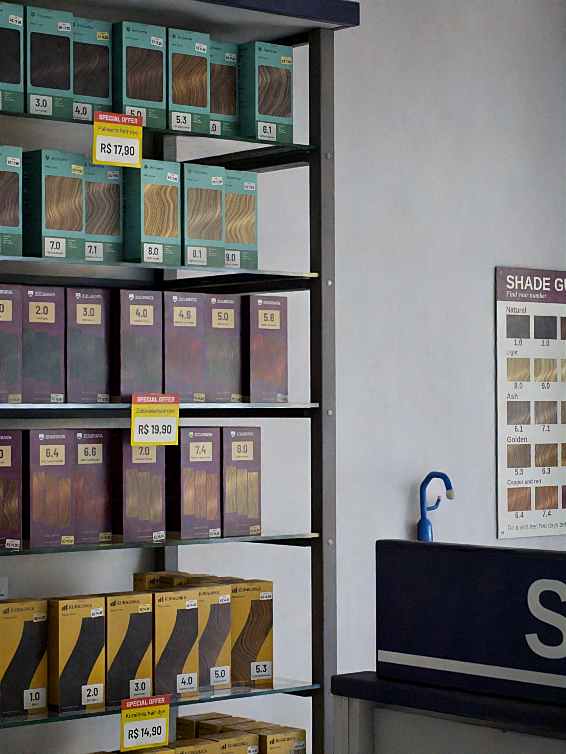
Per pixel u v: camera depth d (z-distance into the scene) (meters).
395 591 1.489
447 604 1.445
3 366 2.667
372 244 3.710
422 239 3.797
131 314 2.806
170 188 2.859
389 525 3.727
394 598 1.490
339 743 1.526
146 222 2.825
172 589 2.883
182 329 2.867
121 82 2.807
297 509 3.577
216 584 2.962
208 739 2.931
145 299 2.823
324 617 2.995
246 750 2.948
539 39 4.026
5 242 2.674
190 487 2.874
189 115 2.882
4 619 2.684
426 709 1.445
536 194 4.013
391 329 3.739
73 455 2.742
